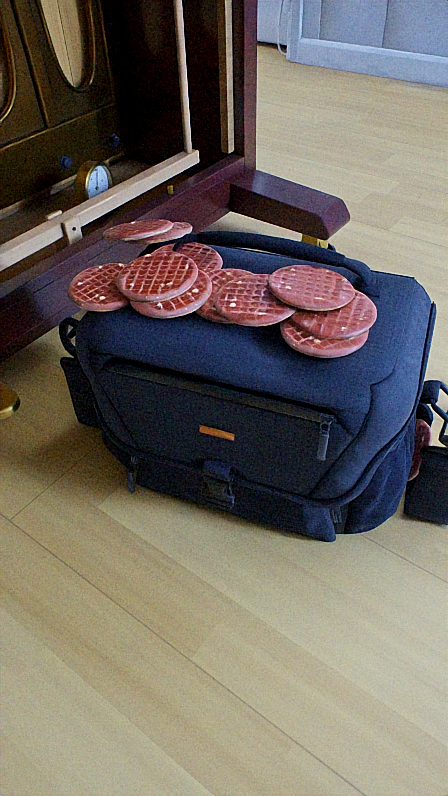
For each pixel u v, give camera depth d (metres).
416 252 0.948
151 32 0.886
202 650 0.491
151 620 0.511
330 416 0.414
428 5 1.482
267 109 1.470
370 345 0.432
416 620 0.505
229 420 0.459
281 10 1.754
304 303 0.431
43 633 0.506
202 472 0.504
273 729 0.446
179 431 0.493
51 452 0.657
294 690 0.466
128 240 0.530
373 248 0.961
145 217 0.785
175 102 0.935
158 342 0.450
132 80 0.962
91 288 0.486
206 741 0.441
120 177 1.012
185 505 0.599
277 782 0.421
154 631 0.504
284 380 0.424
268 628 0.503
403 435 0.474
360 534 0.568
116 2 0.893
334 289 0.452
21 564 0.555
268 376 0.428
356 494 0.473
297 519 0.536
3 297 0.648
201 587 0.533
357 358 0.421
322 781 0.421
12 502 0.608
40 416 0.699
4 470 0.640
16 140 0.848
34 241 0.728
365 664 0.479
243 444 0.474
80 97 0.915
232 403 0.443
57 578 0.543
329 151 1.263
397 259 0.934
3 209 0.909
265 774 0.425
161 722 0.452
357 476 0.458
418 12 1.504
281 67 1.737
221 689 0.468
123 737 0.445
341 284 0.458
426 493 0.544
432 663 0.478
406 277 0.505
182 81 0.837
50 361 0.773
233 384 0.434
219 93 0.876
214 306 0.460
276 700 0.461
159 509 0.596
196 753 0.436
